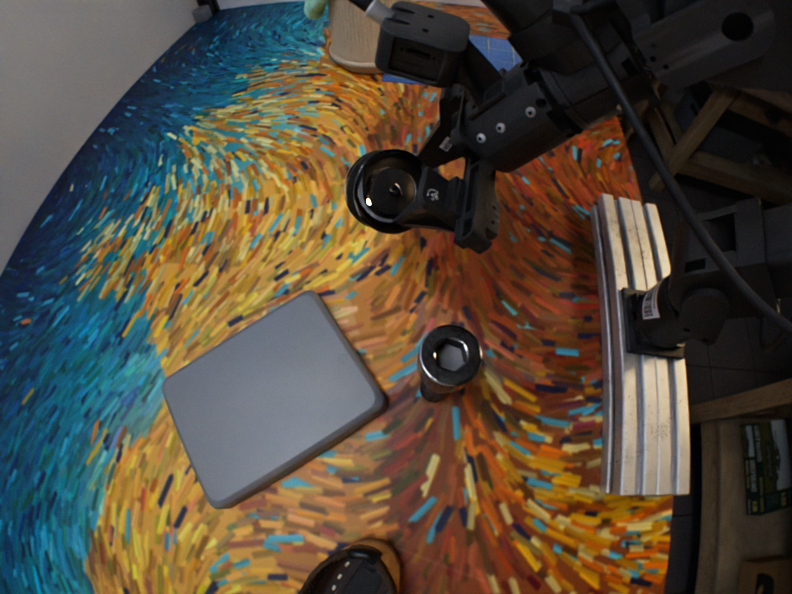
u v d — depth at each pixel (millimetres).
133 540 266
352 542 275
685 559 868
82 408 326
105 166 504
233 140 504
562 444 306
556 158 467
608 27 124
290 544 273
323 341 333
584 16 122
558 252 398
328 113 520
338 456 309
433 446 311
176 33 699
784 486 686
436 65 167
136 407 328
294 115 523
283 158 479
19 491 275
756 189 1356
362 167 263
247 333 338
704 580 692
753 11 74
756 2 71
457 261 396
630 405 280
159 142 518
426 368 208
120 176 489
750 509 704
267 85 569
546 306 369
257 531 278
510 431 314
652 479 249
